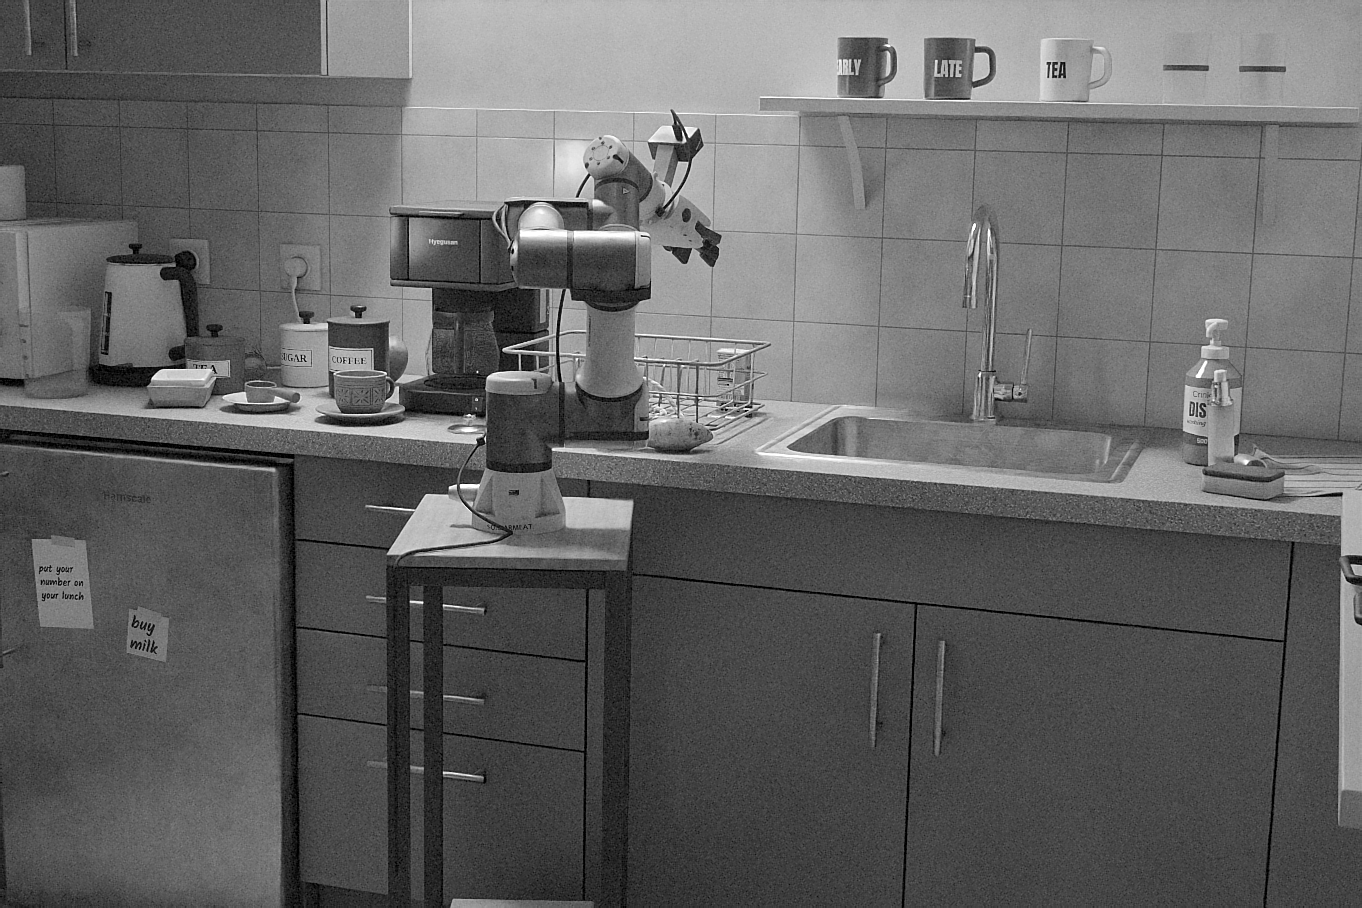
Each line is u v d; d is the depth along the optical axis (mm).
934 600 2730
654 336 3224
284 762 3093
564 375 3485
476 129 3464
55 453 3132
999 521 2681
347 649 3058
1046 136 3139
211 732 3119
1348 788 1046
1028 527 2669
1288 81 3013
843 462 2792
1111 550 2637
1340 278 3027
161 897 3205
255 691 3079
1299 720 2591
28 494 3162
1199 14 3040
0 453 3167
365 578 3026
